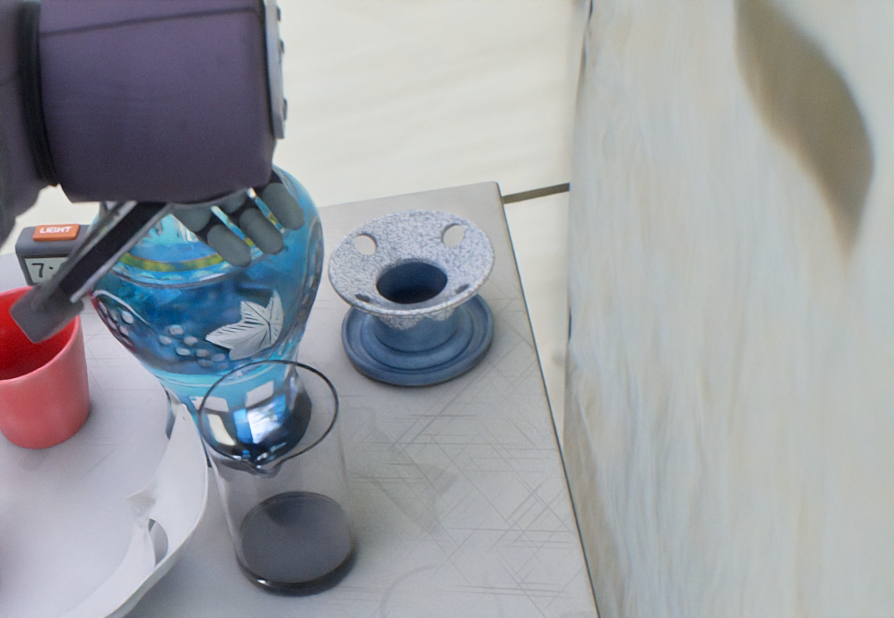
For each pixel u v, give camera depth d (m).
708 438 0.880
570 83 1.214
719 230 0.792
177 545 0.790
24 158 0.405
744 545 0.823
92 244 0.499
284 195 0.651
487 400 0.946
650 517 1.114
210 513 0.945
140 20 0.389
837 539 0.629
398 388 0.978
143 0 0.392
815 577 0.670
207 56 0.385
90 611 0.902
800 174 0.630
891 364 0.534
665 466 1.025
